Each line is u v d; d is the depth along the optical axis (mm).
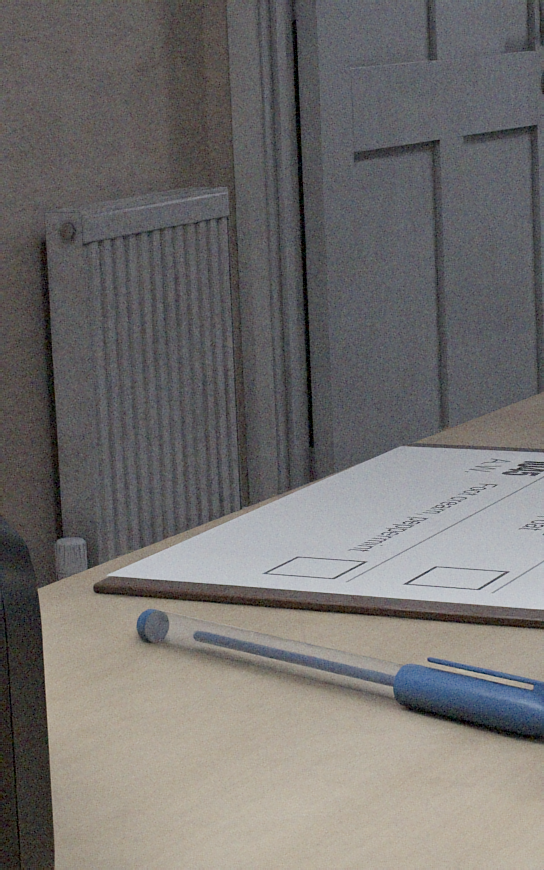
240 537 768
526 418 976
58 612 697
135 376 3747
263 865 488
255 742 568
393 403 4372
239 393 4130
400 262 4372
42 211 3688
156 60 3941
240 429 4140
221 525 787
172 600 705
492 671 571
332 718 584
